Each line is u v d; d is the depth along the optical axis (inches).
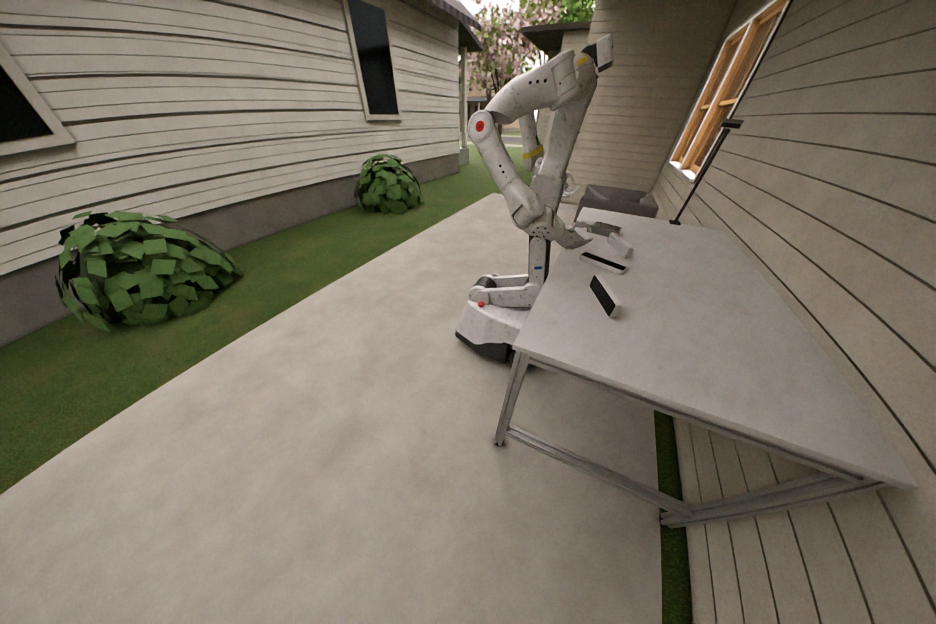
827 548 19.59
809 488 19.97
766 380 21.59
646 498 34.25
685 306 30.33
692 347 24.81
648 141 139.49
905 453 16.84
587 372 22.59
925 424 16.19
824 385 21.08
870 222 24.92
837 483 18.06
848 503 19.42
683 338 25.83
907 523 15.21
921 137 21.04
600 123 144.28
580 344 24.99
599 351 24.27
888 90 25.38
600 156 154.97
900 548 15.03
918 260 19.57
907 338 19.03
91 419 48.74
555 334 26.09
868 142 27.05
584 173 165.16
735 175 58.77
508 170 28.67
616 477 35.83
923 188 20.22
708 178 74.46
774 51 55.07
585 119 146.26
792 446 17.31
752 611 23.30
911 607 13.14
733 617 24.83
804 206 35.21
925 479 15.13
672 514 35.60
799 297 31.78
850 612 16.18
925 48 21.53
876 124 26.36
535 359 25.92
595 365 22.90
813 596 19.03
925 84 21.20
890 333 20.47
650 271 37.22
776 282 36.60
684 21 104.50
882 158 24.92
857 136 28.77
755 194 48.53
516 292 52.48
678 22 105.57
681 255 42.05
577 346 24.77
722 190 63.21
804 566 20.71
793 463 25.52
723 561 28.92
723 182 63.96
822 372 22.27
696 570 32.09
